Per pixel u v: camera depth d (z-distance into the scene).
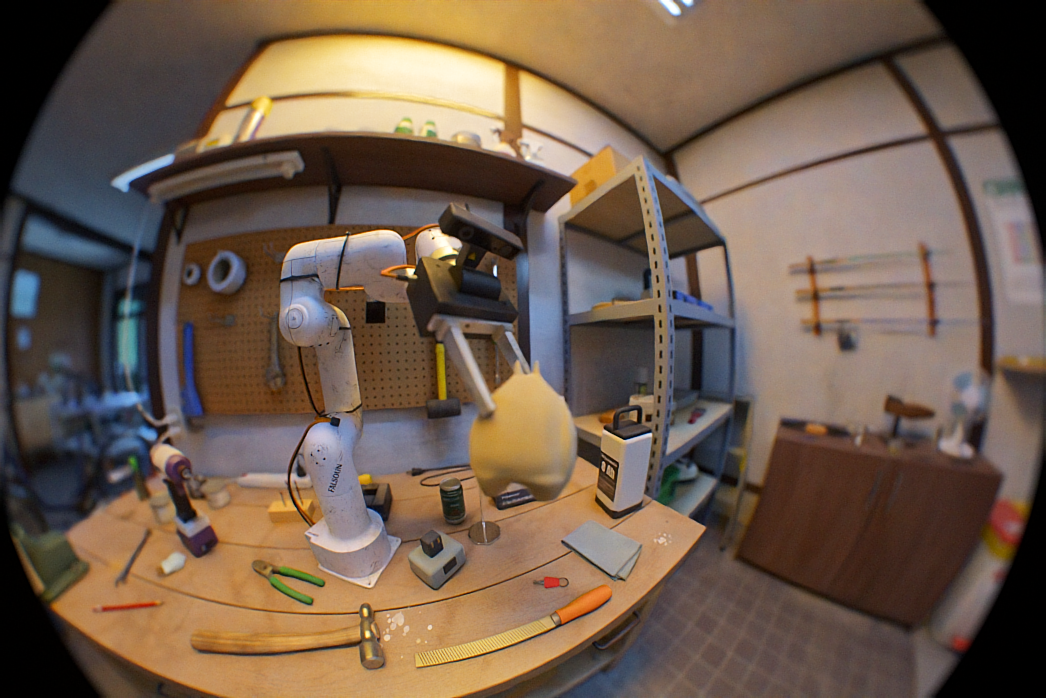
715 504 1.130
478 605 0.232
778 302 0.830
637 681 0.296
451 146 0.452
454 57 0.589
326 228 0.486
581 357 0.924
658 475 0.500
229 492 0.294
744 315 1.039
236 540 0.186
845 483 0.296
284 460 0.459
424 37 0.490
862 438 0.311
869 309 0.340
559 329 0.870
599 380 0.975
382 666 0.109
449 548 0.306
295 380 0.471
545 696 0.247
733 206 0.966
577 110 0.919
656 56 0.537
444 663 0.134
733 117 0.709
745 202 0.884
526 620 0.207
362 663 0.097
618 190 0.623
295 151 0.302
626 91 0.838
